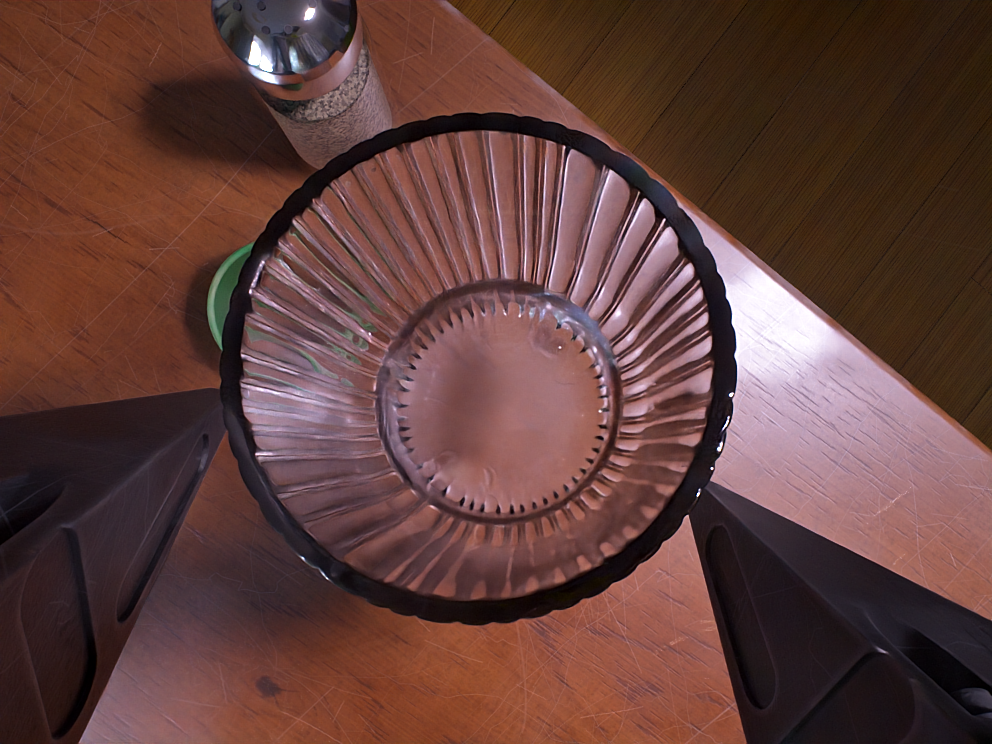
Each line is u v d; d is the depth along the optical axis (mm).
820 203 1002
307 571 230
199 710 230
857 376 239
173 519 90
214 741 231
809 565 90
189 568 227
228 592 228
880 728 68
